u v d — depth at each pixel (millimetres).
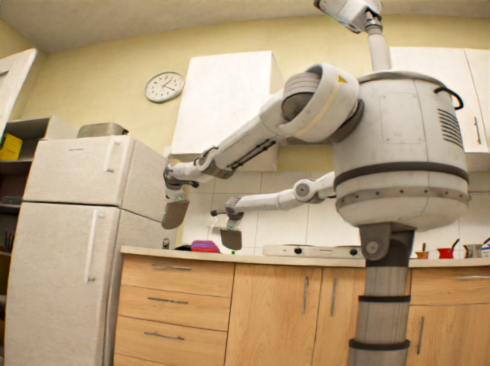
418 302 1143
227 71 1968
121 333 1363
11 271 1517
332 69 776
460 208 746
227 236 1708
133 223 1620
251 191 2046
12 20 2444
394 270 792
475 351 1019
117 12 2442
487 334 1029
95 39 2796
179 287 1376
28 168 2307
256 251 1925
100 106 2563
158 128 2355
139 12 2448
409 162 732
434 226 853
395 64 1738
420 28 2149
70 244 1479
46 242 1516
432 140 747
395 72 822
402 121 770
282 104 826
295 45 2327
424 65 1697
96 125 1932
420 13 2179
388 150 762
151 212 1772
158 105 2423
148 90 2467
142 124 2400
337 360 1141
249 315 1276
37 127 2384
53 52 2977
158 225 1835
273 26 2433
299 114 781
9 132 2505
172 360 1276
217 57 2023
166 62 2550
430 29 2129
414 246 1729
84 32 2689
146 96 2435
